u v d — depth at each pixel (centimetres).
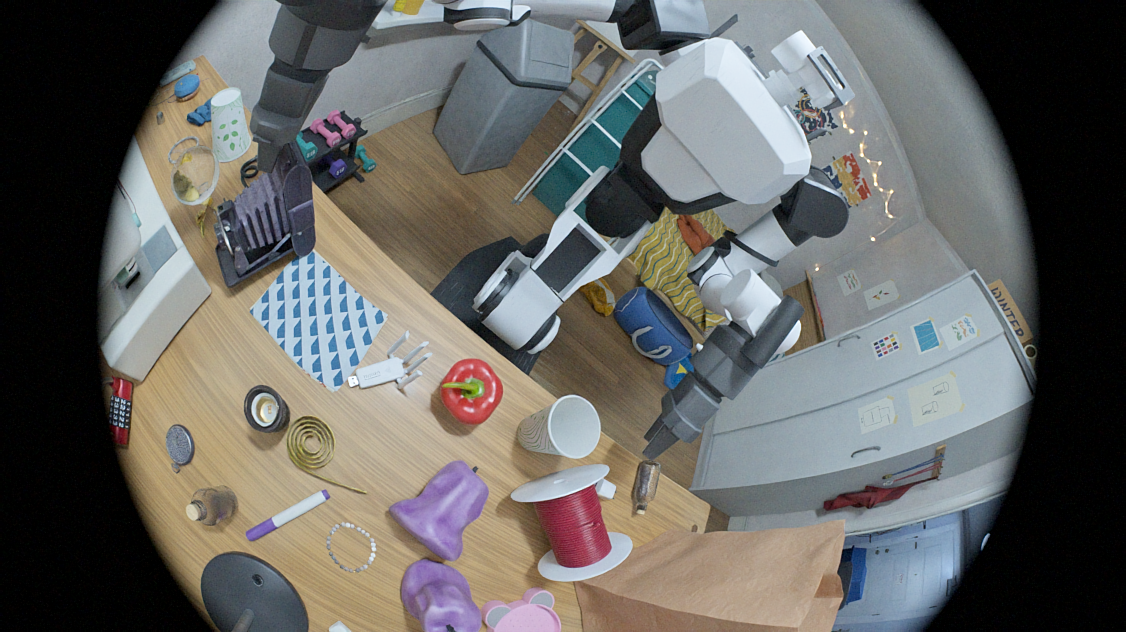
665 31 32.2
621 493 52.2
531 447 43.0
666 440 42.5
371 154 125.2
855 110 146.5
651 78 130.3
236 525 17.8
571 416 44.6
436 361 42.7
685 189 50.7
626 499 52.3
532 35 97.2
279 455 25.3
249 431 23.7
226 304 25.6
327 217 38.5
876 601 150.6
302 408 29.3
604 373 162.7
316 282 35.1
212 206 25.0
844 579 134.9
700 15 30.8
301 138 76.2
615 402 160.0
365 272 40.3
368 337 37.7
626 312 170.3
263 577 16.3
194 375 20.2
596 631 35.6
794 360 168.3
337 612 20.6
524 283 69.1
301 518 23.9
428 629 19.8
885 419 96.5
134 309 11.6
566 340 156.1
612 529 48.2
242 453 22.0
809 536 30.3
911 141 118.2
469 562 33.8
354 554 26.0
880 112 133.0
